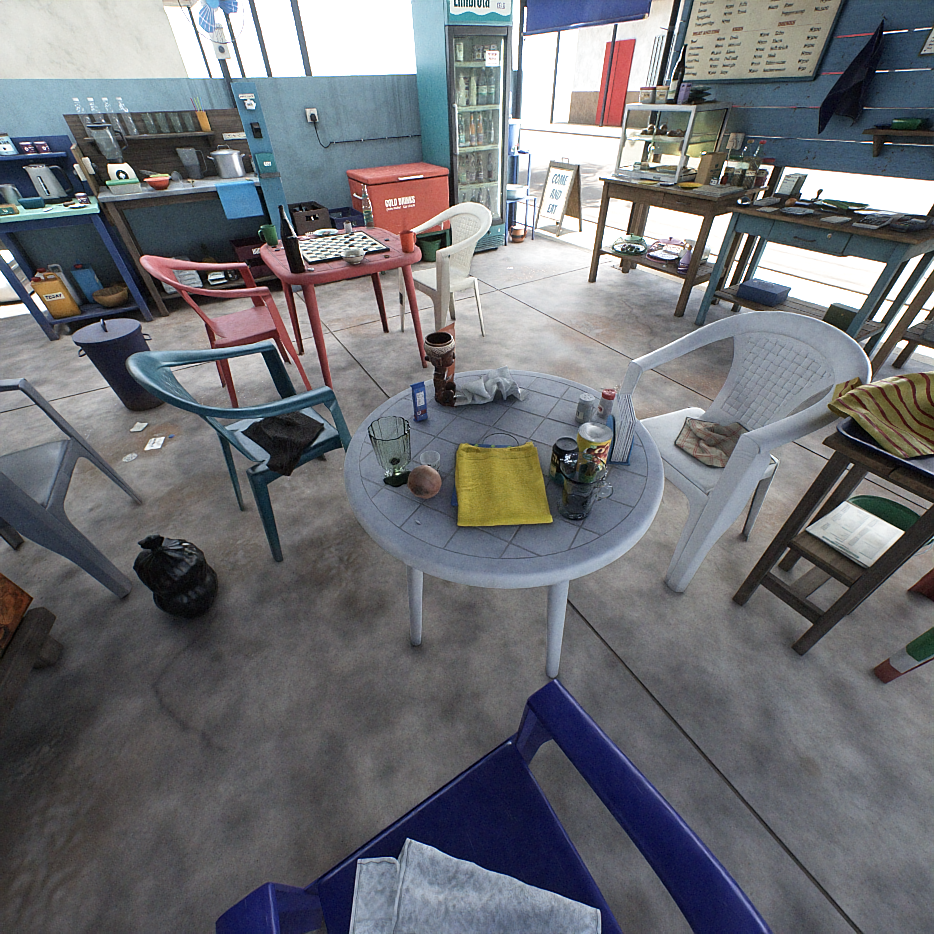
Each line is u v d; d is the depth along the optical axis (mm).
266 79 3606
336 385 2747
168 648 1483
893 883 1022
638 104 3172
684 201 3032
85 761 1245
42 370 2986
